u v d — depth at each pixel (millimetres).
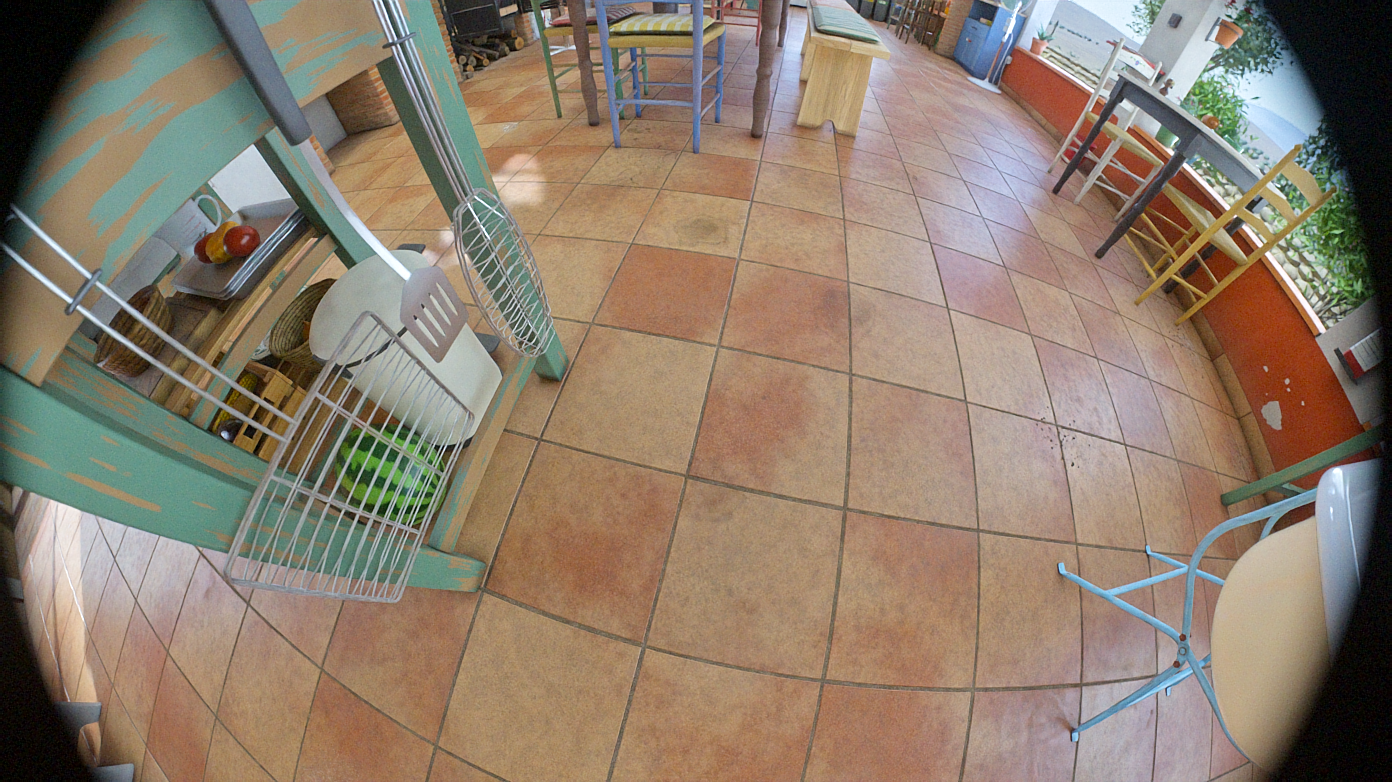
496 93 1965
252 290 441
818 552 658
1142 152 1023
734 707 530
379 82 1638
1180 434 739
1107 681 459
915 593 609
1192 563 302
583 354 878
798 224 1127
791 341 893
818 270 1019
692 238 1084
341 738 444
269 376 541
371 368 482
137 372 323
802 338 898
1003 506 680
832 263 1036
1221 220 592
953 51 3074
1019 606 573
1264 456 610
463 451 757
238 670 464
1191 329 996
